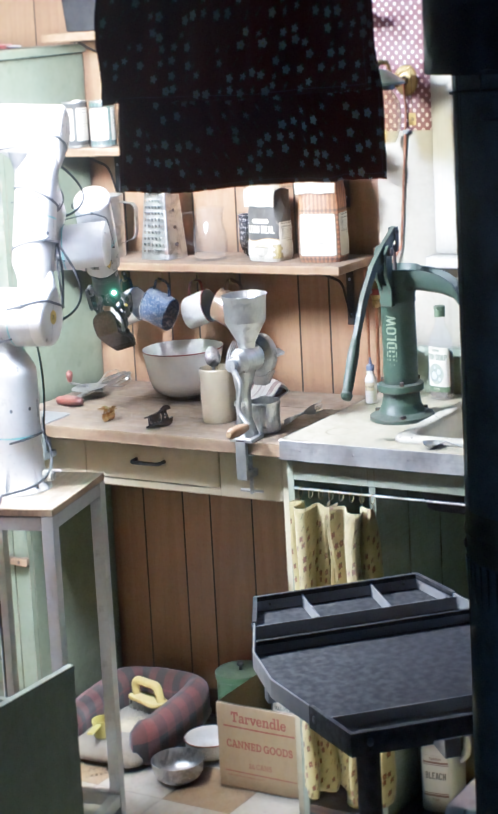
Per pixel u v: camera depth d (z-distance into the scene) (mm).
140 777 5081
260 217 4922
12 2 5473
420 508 4593
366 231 4927
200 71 3065
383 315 4555
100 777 5102
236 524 5337
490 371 1551
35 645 5285
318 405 4837
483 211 1530
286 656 3570
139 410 5037
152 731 5125
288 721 4828
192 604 5479
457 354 4807
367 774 3713
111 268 4770
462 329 1586
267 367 4614
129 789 5008
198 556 5435
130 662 5654
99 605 4535
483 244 1536
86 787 4669
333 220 4803
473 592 1621
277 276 5111
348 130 3085
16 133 4313
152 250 5199
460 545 4810
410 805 4595
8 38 5505
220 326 5249
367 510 4334
